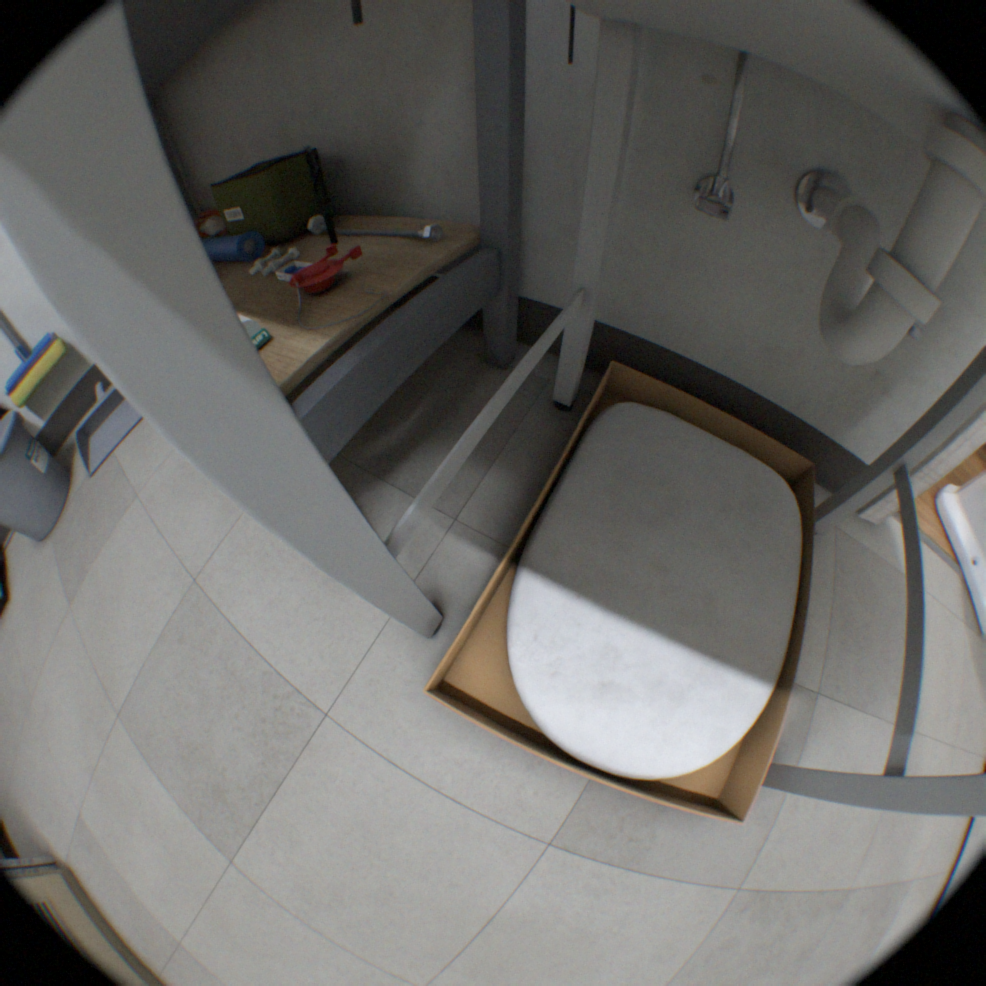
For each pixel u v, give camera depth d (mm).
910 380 255
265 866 228
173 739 301
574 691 313
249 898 192
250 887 203
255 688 356
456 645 339
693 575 365
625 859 248
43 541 445
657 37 146
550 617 352
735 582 357
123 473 536
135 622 383
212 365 63
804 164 181
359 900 220
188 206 617
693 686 304
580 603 358
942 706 223
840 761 253
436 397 588
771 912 146
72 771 212
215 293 55
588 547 389
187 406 61
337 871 240
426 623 337
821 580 402
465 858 261
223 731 321
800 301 314
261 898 196
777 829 226
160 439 577
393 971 156
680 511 406
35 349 396
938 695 239
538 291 549
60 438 599
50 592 384
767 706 299
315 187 347
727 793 262
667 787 289
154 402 53
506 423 556
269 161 426
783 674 304
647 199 336
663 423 477
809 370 373
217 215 512
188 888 172
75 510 490
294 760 314
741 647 318
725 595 350
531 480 504
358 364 305
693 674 310
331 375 295
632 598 357
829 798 148
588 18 154
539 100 278
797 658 294
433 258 378
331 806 288
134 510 489
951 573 354
